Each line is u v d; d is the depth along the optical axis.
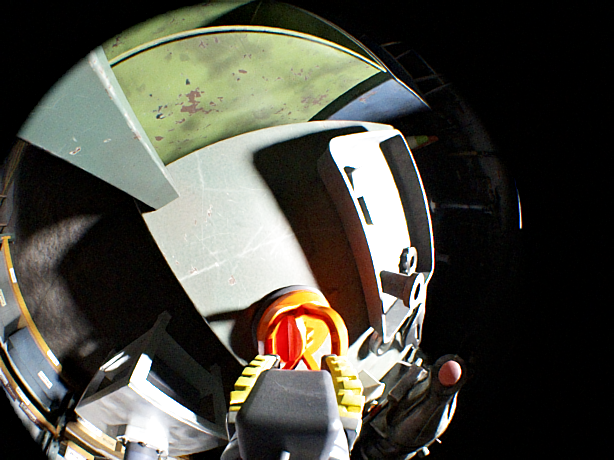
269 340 0.160
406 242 0.264
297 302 0.180
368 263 0.191
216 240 0.171
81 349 0.553
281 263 0.196
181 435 0.286
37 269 0.381
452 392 0.081
